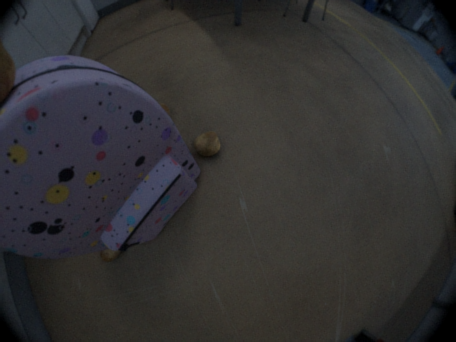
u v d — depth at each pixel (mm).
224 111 553
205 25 778
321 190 462
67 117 81
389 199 438
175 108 563
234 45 689
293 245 415
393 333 235
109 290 366
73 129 90
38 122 62
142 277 388
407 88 666
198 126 536
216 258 410
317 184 468
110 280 378
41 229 91
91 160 120
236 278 391
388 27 1222
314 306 347
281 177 478
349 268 377
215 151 470
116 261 400
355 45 775
